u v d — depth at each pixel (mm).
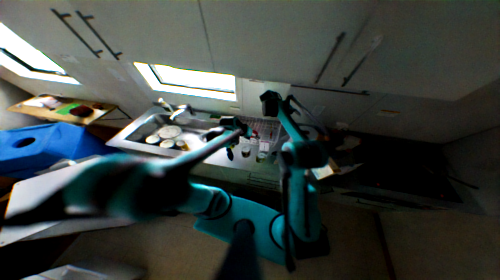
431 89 471
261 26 405
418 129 1016
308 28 388
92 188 147
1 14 529
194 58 538
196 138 1357
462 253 857
